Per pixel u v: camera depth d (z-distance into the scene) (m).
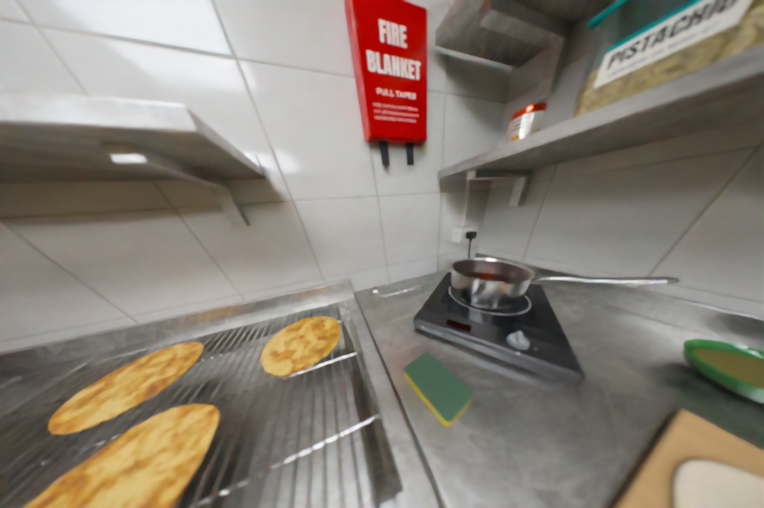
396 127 0.399
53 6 0.226
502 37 0.365
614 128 0.226
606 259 0.413
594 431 0.200
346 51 0.342
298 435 0.221
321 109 0.367
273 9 0.289
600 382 0.251
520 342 0.267
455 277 0.413
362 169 0.449
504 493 0.163
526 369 0.280
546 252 0.525
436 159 0.509
